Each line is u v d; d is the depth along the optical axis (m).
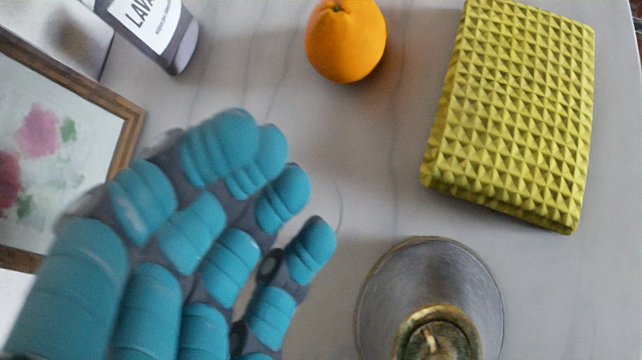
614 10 0.197
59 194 0.243
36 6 0.251
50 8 0.267
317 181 0.238
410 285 0.153
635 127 0.180
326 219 0.231
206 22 0.303
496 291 0.184
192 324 0.079
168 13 0.255
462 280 0.154
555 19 0.189
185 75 0.296
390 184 0.223
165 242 0.076
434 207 0.212
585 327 0.169
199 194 0.070
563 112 0.177
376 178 0.227
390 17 0.248
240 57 0.281
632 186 0.174
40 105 0.216
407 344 0.122
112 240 0.051
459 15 0.233
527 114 0.183
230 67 0.282
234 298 0.097
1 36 0.171
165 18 0.253
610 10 0.198
